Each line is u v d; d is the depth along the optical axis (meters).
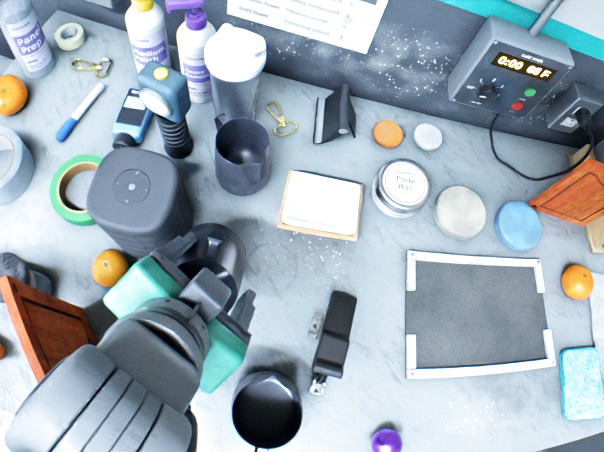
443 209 0.651
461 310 0.555
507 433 0.439
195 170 0.509
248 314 0.294
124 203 0.316
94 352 0.108
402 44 0.663
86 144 0.433
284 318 0.437
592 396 0.512
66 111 0.440
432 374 0.458
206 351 0.196
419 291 0.549
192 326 0.194
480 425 0.436
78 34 0.507
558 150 0.927
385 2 0.591
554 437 0.455
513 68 0.637
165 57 0.533
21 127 0.380
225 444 0.293
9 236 0.292
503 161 0.814
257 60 0.488
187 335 0.177
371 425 0.385
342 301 0.476
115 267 0.335
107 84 0.507
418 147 0.746
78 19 0.538
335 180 0.568
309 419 0.360
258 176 0.498
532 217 0.724
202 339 0.195
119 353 0.132
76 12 0.537
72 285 0.314
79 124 0.442
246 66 0.472
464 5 0.609
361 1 0.586
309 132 0.655
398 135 0.718
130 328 0.148
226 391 0.338
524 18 0.636
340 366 0.386
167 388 0.138
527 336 0.566
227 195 0.511
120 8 0.547
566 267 0.702
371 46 0.662
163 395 0.133
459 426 0.425
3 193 0.300
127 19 0.449
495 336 0.545
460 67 0.679
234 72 0.461
